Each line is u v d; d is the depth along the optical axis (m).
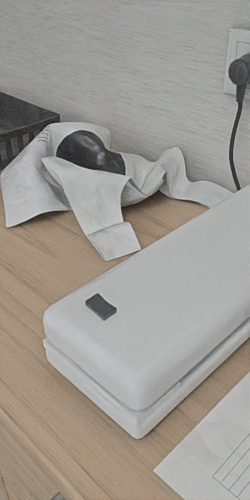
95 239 0.616
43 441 0.402
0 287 0.568
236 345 0.464
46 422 0.417
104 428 0.411
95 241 0.643
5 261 0.611
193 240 0.508
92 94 0.885
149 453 0.392
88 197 0.641
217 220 0.540
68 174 0.630
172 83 0.738
